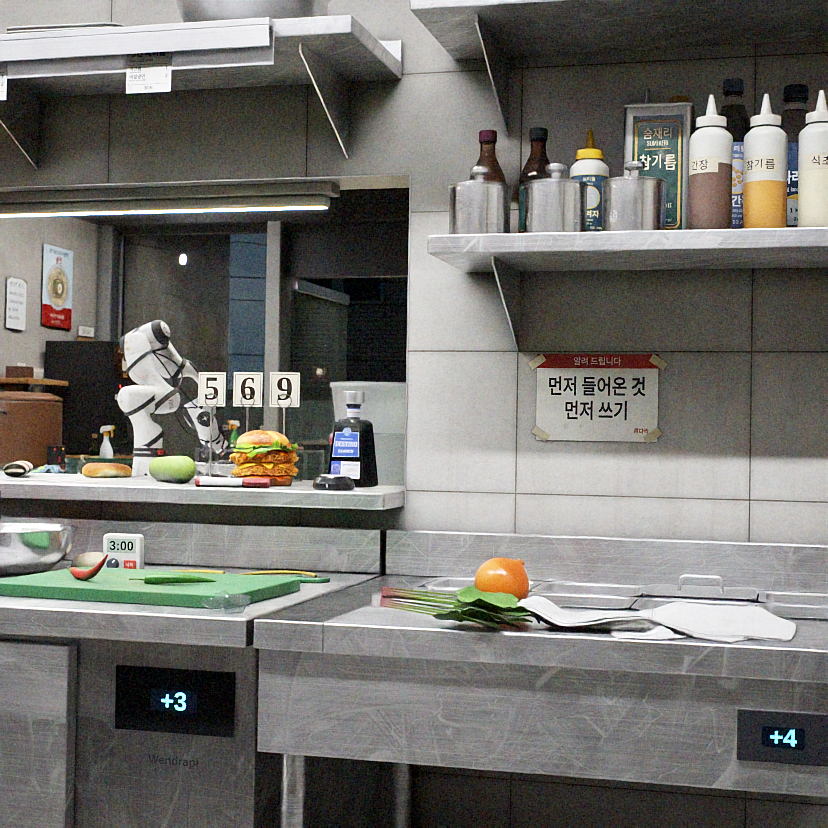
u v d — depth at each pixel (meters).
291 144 2.556
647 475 2.379
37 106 2.680
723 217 2.122
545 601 1.834
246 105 2.581
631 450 2.387
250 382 2.856
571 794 2.402
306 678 1.855
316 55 2.347
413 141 2.497
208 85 2.570
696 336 2.363
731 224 2.140
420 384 2.485
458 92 2.477
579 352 2.413
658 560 2.350
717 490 2.349
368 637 1.822
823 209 2.078
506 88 2.429
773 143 2.108
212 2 2.308
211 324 11.078
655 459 2.376
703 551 2.331
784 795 2.312
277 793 1.990
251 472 2.562
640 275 2.389
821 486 2.306
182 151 2.612
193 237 10.723
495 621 1.799
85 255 9.084
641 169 2.198
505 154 2.453
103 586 2.041
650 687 1.739
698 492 2.357
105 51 2.293
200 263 10.857
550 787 2.412
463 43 2.371
